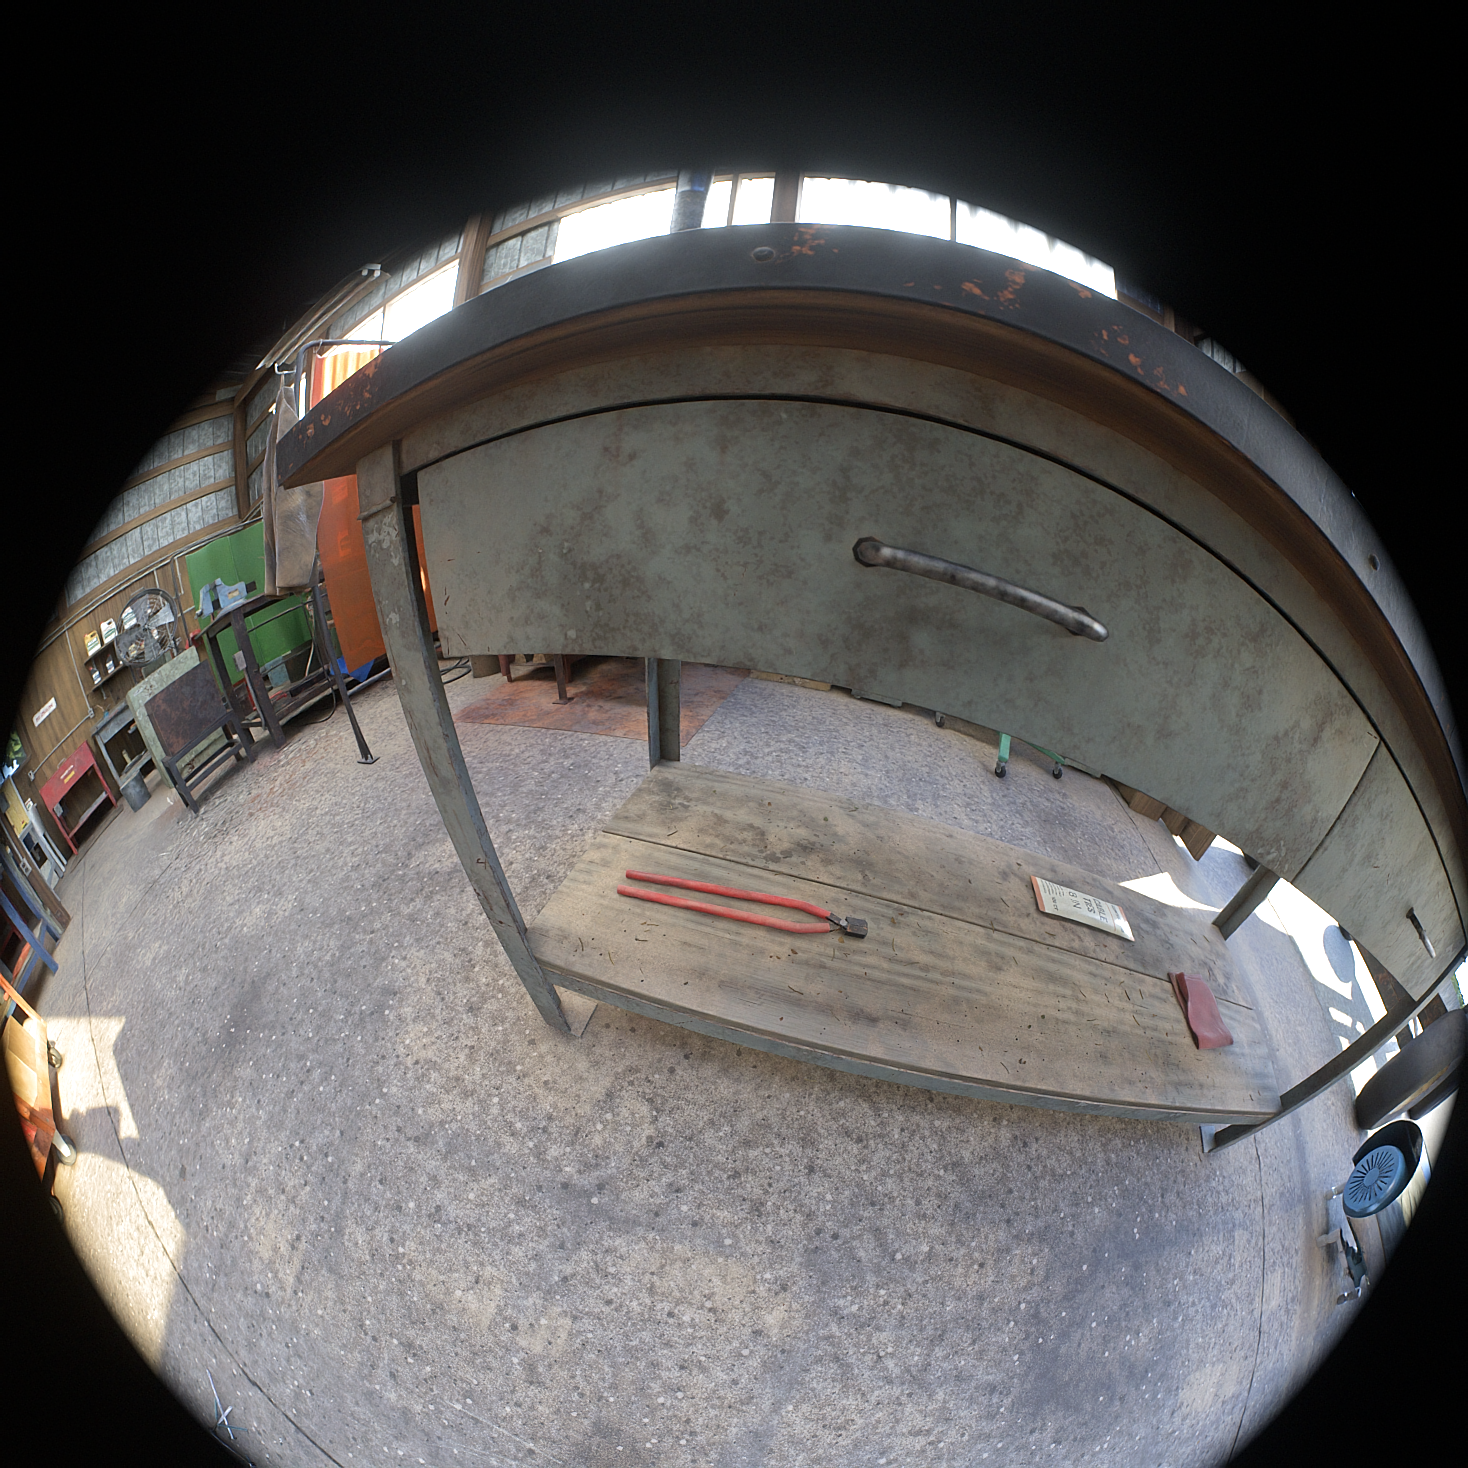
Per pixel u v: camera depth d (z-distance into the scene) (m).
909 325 0.051
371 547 0.177
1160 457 0.058
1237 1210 0.390
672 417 0.122
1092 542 0.112
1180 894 1.123
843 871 0.697
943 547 0.145
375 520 0.161
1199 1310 0.272
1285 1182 0.373
